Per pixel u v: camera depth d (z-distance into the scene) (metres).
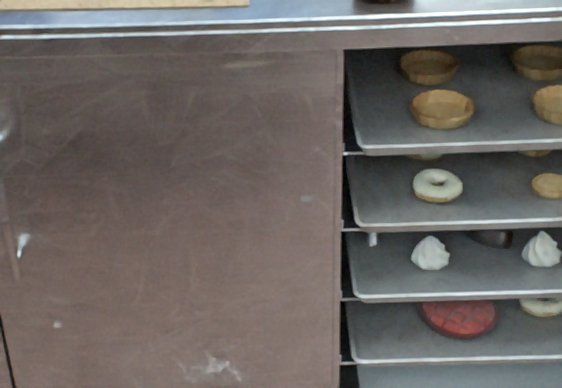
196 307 1.412
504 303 1.608
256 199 1.316
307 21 1.160
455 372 1.727
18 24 1.161
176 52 1.178
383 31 1.169
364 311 1.600
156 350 1.454
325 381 1.493
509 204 1.411
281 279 1.388
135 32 1.164
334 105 1.243
